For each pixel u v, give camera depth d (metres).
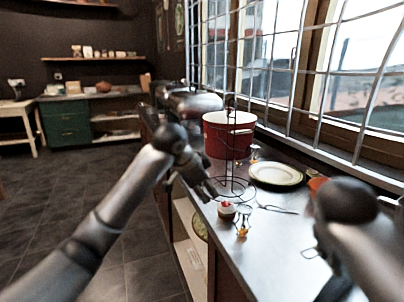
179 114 1.493
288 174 1.070
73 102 3.587
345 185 0.333
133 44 4.063
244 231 0.715
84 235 0.476
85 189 2.696
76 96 3.550
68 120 3.647
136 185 0.479
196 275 1.471
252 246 0.686
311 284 0.574
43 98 3.430
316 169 1.057
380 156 0.887
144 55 4.171
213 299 0.926
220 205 0.800
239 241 0.705
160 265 1.693
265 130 1.320
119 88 3.803
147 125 1.965
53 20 3.638
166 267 1.676
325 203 0.338
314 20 1.078
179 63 2.828
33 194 2.624
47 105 3.496
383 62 0.750
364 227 0.312
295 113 1.253
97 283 1.572
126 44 4.031
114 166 3.249
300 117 1.232
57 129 3.642
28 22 3.571
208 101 1.521
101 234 0.472
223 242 0.702
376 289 0.288
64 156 3.626
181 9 2.504
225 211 0.777
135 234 1.992
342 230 0.320
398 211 0.617
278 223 0.777
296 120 1.252
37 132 3.936
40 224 2.145
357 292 0.568
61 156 3.629
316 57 1.101
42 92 3.891
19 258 1.807
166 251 1.812
